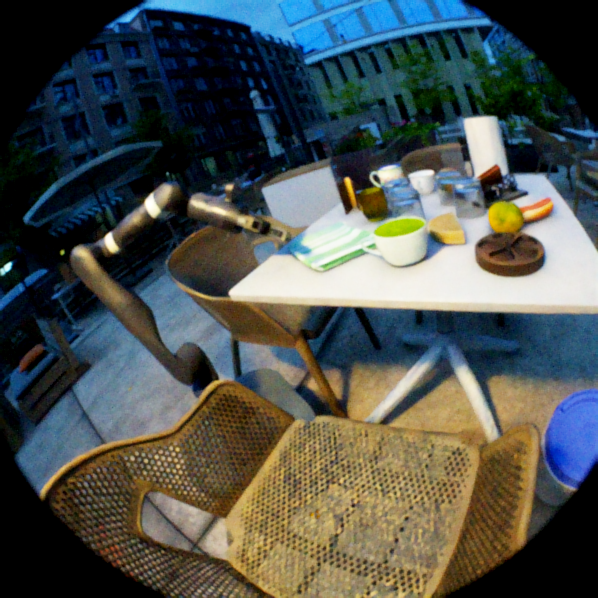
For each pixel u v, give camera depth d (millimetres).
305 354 1008
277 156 5634
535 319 1151
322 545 381
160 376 1879
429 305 426
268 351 1745
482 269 433
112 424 1538
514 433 313
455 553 283
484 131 665
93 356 2636
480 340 949
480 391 803
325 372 1434
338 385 1329
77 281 3560
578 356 851
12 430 1472
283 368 1566
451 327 869
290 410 902
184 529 826
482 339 953
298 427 652
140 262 6084
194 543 764
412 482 440
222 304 958
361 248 629
